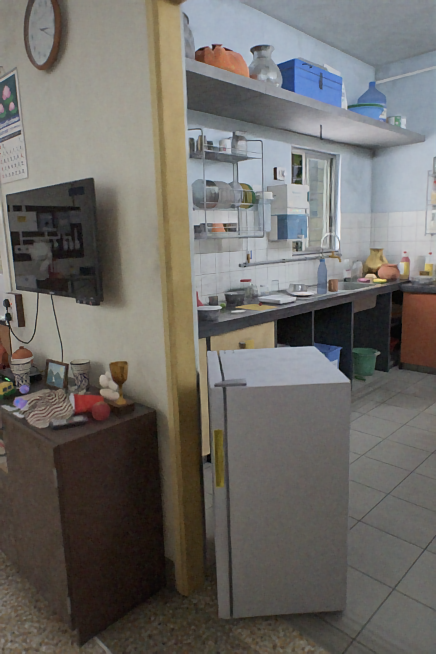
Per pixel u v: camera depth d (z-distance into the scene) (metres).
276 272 3.937
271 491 1.540
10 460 1.676
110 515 1.575
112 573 1.607
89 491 1.505
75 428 1.525
